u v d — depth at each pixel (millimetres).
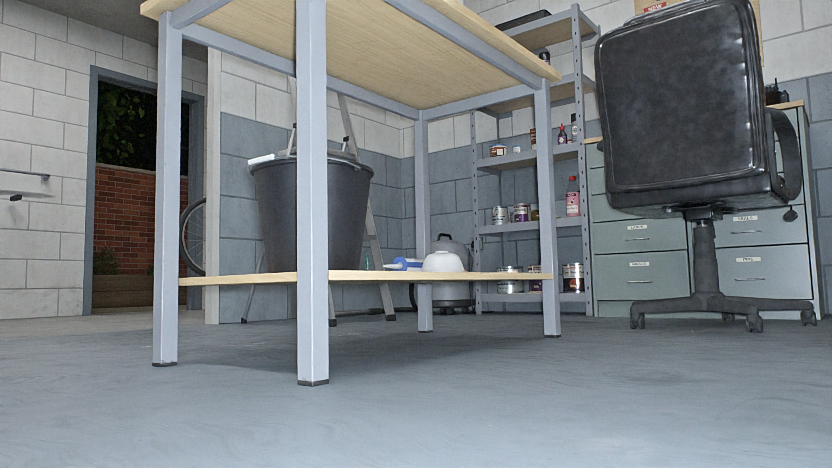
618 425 657
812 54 2691
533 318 2814
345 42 1541
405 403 810
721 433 612
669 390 862
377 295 3902
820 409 714
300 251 1004
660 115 1932
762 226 2385
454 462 532
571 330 2027
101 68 4869
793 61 2737
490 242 3710
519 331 2036
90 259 4687
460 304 3337
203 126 5610
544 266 1793
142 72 5168
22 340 2145
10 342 2063
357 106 3880
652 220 2658
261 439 631
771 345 1423
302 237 1003
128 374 1168
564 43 3469
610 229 2776
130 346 1796
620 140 2014
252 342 1839
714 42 1791
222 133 3017
